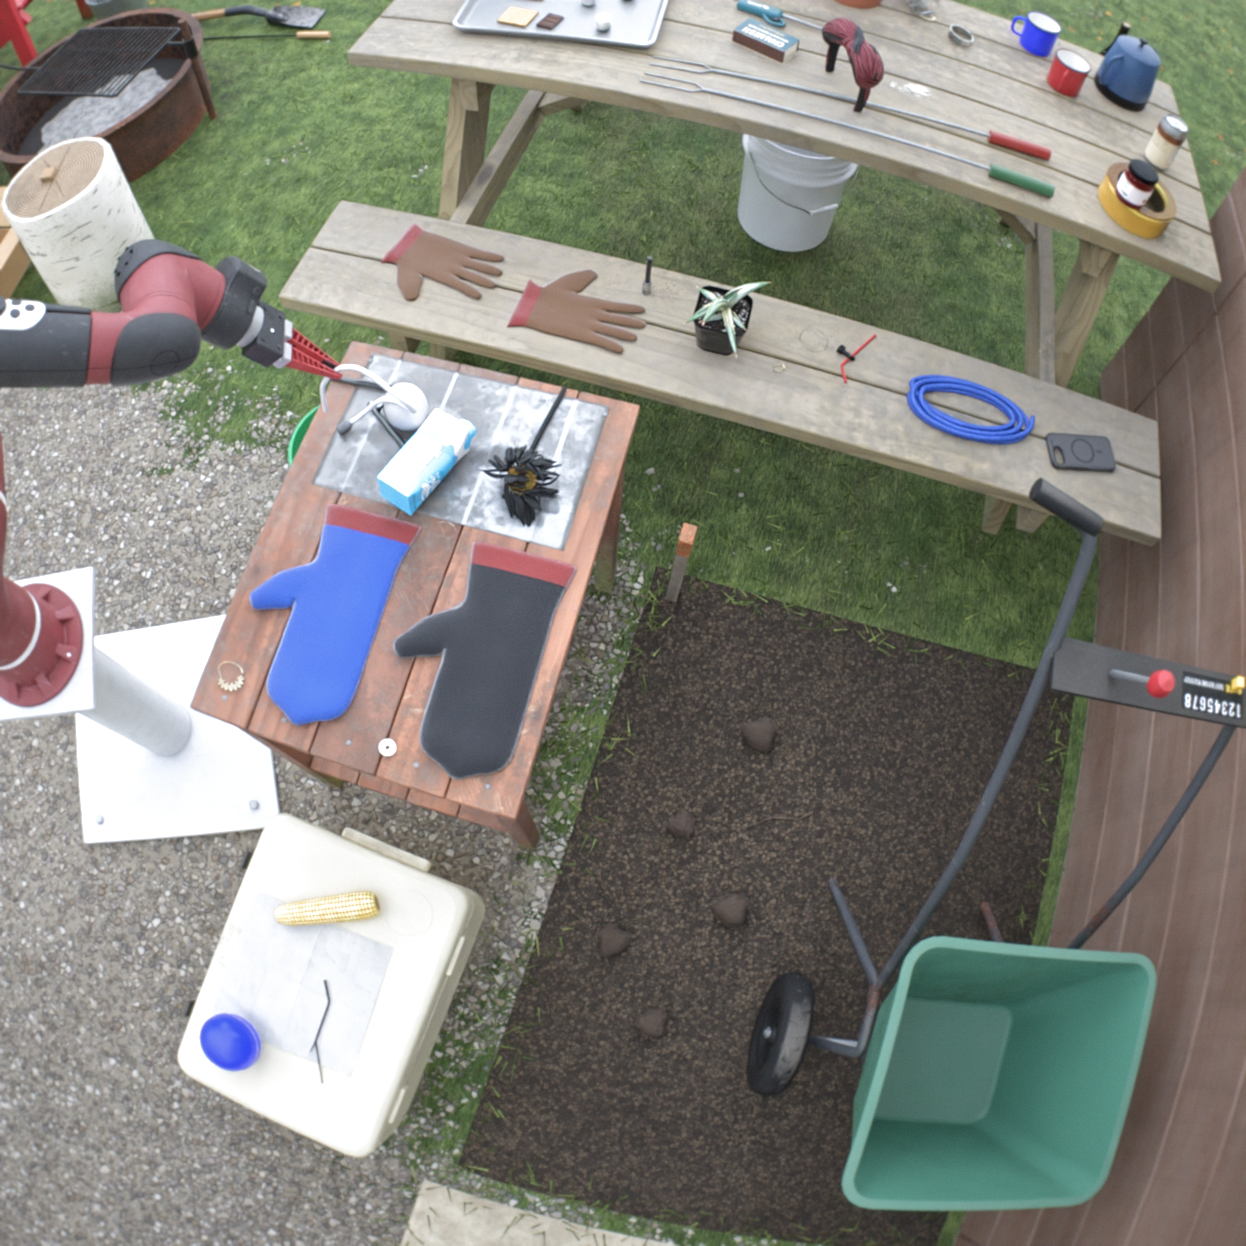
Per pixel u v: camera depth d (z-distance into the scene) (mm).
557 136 2562
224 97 2675
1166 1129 860
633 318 1674
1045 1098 1004
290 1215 1233
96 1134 1260
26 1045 1334
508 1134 1364
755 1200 1297
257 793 1651
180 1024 1417
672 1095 1413
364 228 1786
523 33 1617
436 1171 1315
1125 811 1453
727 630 1866
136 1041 1384
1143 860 1032
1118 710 1636
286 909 1210
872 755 1743
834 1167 1328
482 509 1247
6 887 1505
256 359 1058
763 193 2212
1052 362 1729
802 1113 1390
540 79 1573
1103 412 1629
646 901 1601
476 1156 1337
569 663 1825
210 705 1100
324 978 1193
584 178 2475
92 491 1968
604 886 1614
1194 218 1497
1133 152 1579
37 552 1888
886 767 1731
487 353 1670
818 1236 1249
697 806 1692
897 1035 1180
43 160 1962
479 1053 1444
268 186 2457
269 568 1195
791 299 2286
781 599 1901
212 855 1597
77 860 1558
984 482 1544
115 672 1394
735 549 1953
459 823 1662
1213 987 945
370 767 1075
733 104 1544
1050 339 1758
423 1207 1272
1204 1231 632
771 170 2123
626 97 1559
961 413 1623
